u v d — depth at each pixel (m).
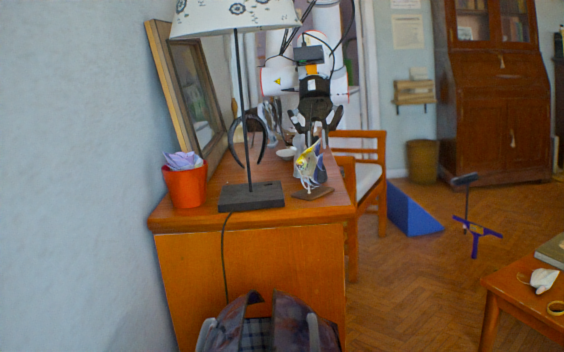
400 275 2.039
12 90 0.460
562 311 1.010
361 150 2.407
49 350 0.477
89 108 0.696
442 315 1.670
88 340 0.598
